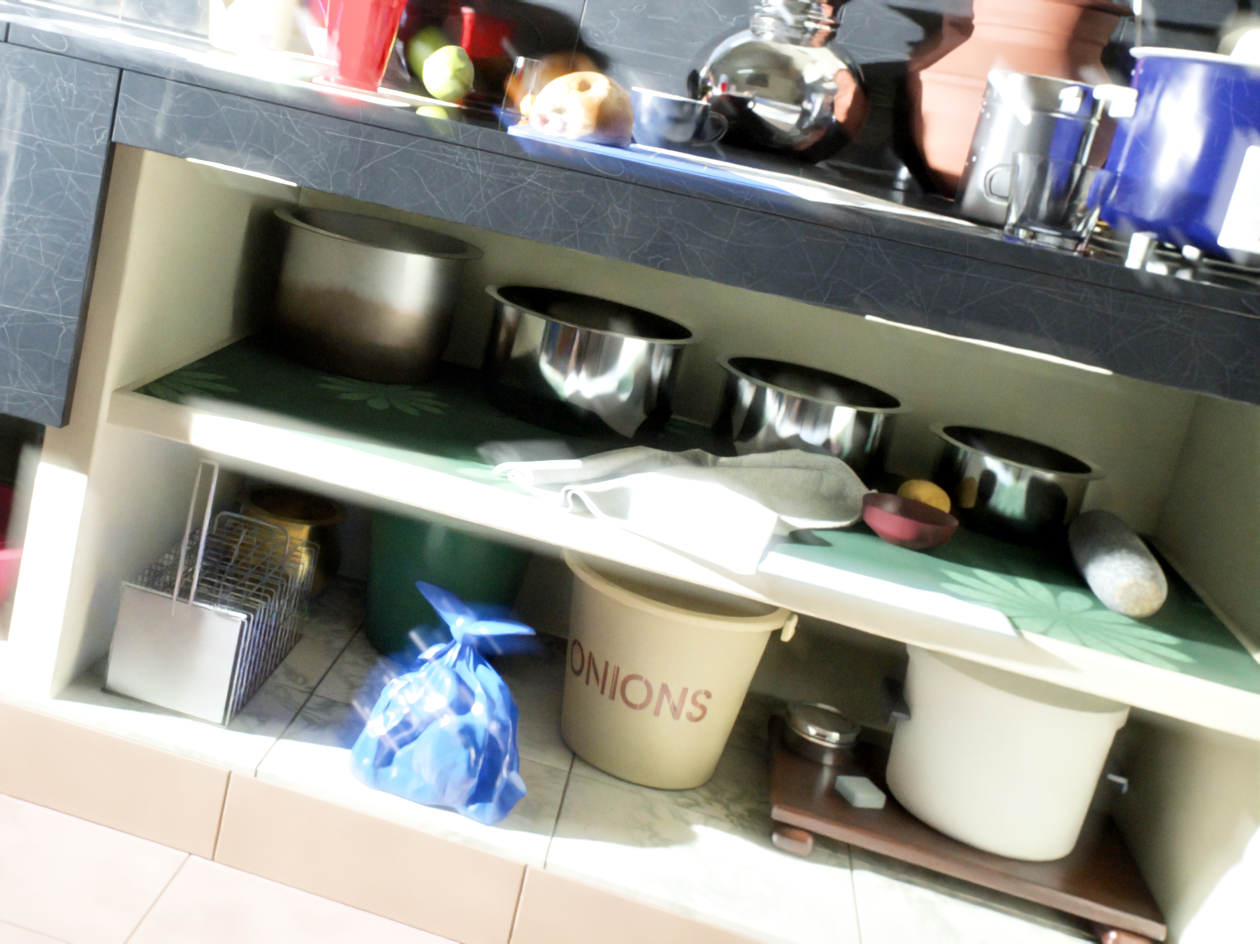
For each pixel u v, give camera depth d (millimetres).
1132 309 1298
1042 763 1565
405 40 2003
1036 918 1597
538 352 1751
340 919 1522
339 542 2012
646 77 1942
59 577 1579
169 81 1457
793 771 1687
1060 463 1799
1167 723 1702
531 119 1473
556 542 1474
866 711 1992
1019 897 1630
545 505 1476
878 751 1790
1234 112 1322
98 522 1609
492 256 2019
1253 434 1652
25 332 1525
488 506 1483
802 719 1728
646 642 1638
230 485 2069
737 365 1863
